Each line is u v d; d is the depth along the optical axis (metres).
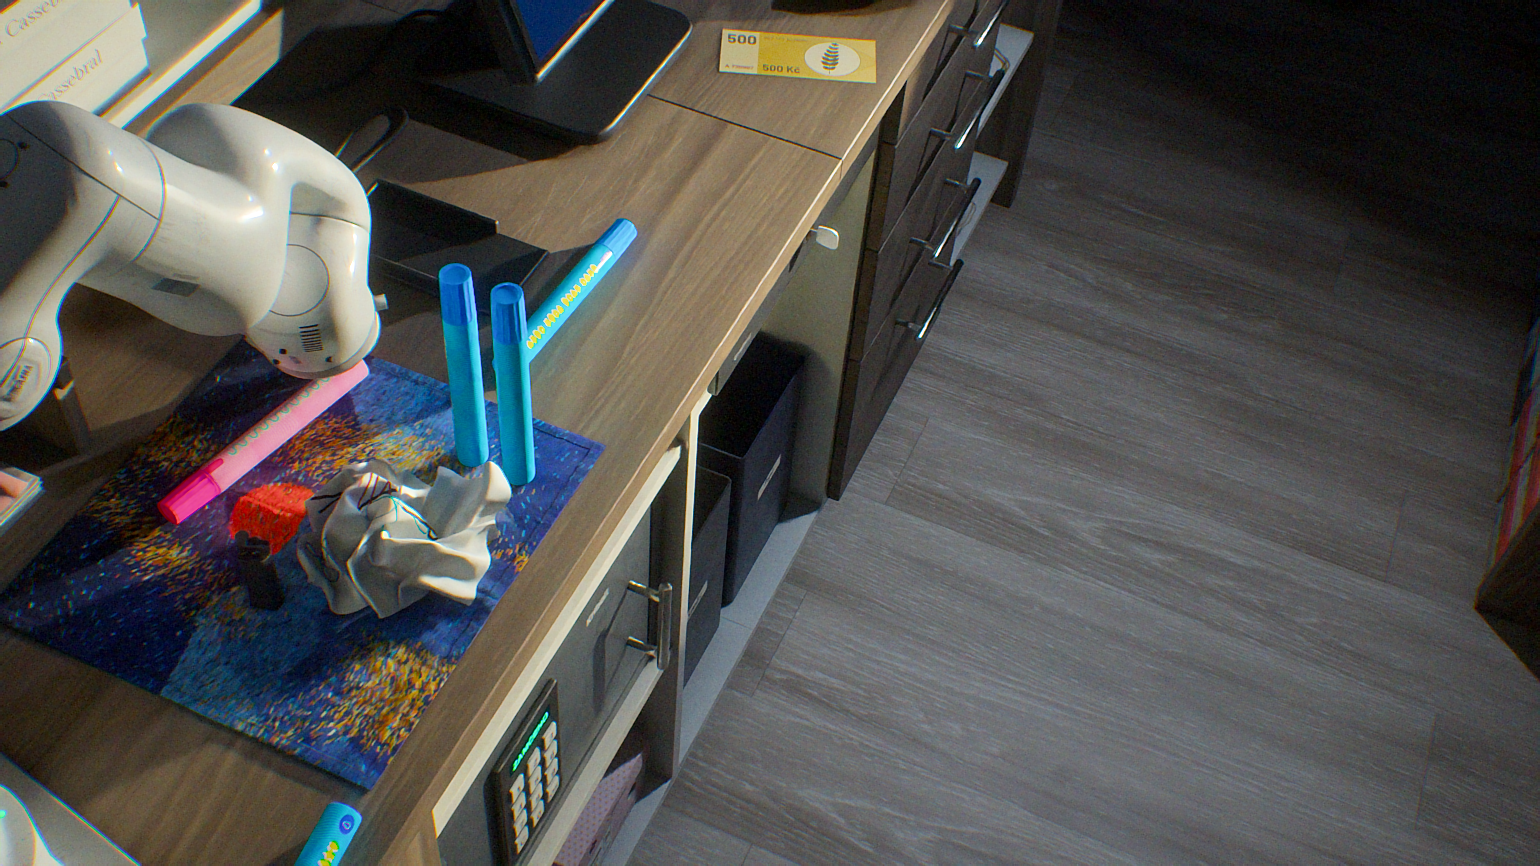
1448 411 2.619
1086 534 2.405
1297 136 3.063
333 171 0.965
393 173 1.477
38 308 0.768
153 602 1.158
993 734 2.172
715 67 1.612
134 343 1.321
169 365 1.308
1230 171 2.982
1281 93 3.148
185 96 1.190
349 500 1.169
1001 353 2.638
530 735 1.424
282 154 0.909
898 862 2.042
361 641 1.148
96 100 1.142
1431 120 3.123
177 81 1.198
